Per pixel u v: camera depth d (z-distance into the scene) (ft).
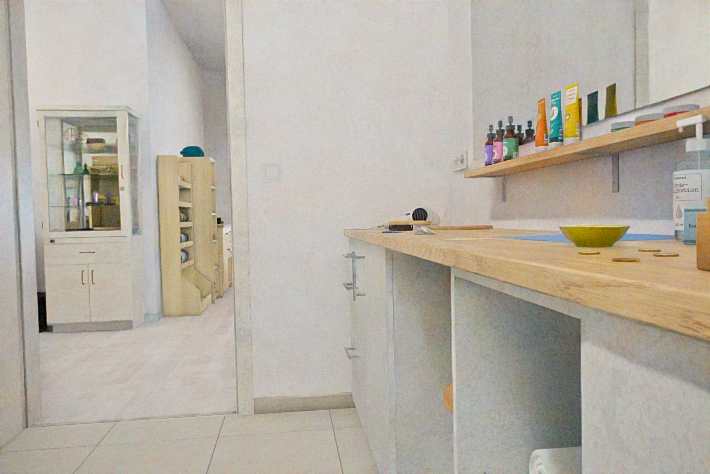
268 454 6.617
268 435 7.200
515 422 2.942
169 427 7.561
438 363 5.011
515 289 2.096
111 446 6.971
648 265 1.587
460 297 2.885
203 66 24.896
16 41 7.620
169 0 17.409
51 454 6.777
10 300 7.256
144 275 15.597
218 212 25.991
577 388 2.978
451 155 8.173
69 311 14.186
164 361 11.144
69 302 14.179
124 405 8.518
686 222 2.496
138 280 14.967
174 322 15.436
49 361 11.377
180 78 20.394
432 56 8.173
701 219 1.413
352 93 8.047
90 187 14.185
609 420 1.490
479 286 2.895
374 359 5.734
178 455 6.651
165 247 16.253
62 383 9.780
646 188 3.759
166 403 8.563
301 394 8.089
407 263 4.949
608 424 1.496
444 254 2.803
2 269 7.076
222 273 20.132
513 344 2.927
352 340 7.760
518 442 2.947
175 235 16.277
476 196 7.139
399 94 8.131
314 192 8.024
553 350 2.955
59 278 14.133
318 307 8.081
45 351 12.284
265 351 8.007
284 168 7.962
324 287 8.083
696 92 3.282
